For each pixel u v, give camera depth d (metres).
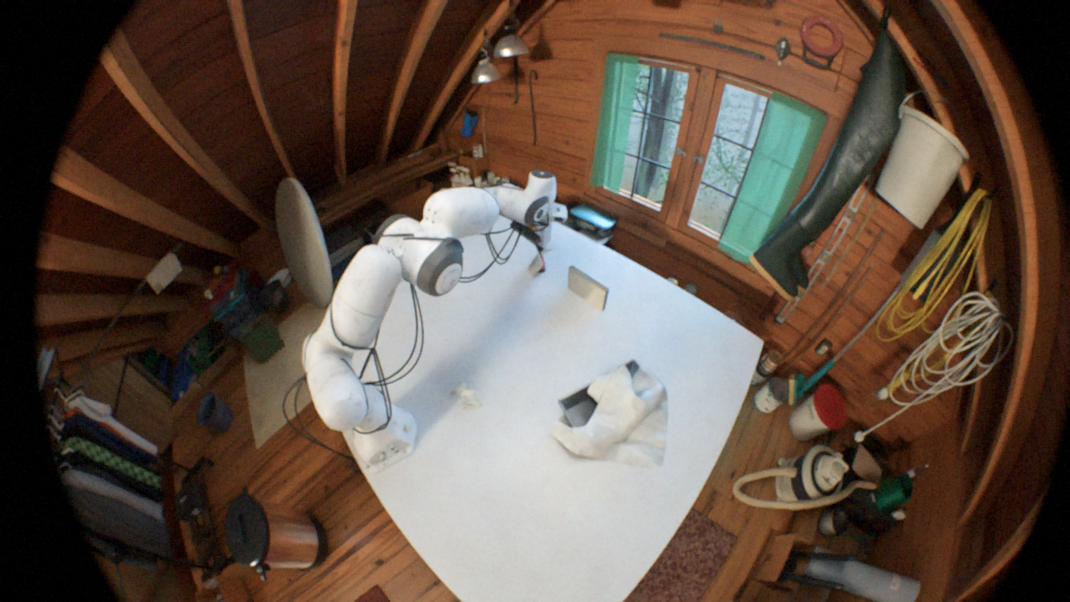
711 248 1.558
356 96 1.314
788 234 0.822
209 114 0.461
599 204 1.973
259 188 1.352
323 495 1.052
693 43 0.903
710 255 1.589
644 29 0.992
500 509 0.611
